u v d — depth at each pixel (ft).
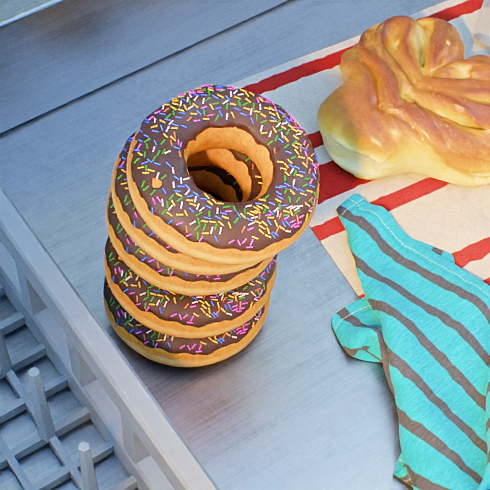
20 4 2.583
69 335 2.191
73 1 2.623
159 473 2.233
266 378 2.466
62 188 2.720
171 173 2.069
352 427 2.410
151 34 2.855
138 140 2.110
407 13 3.077
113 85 2.901
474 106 2.687
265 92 2.903
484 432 2.374
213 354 2.415
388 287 2.547
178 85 2.909
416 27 2.857
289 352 2.502
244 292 2.345
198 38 2.971
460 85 2.714
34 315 2.416
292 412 2.424
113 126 2.829
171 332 2.335
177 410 2.417
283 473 2.349
